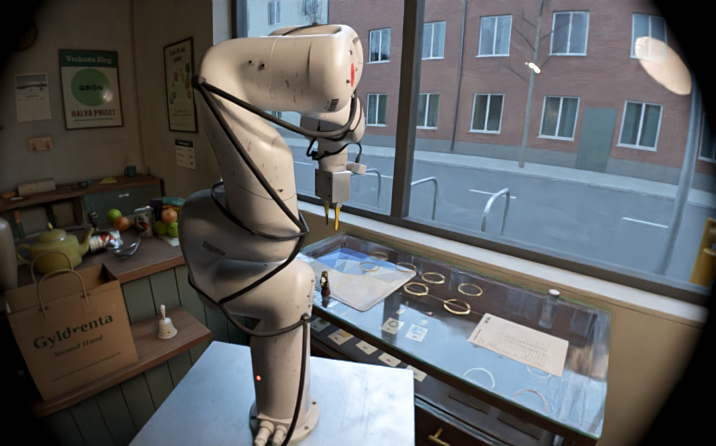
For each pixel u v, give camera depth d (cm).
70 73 230.3
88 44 235.4
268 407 50.2
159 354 101.3
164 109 243.5
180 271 126.7
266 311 44.5
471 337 76.7
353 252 122.9
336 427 54.3
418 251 127.1
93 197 229.9
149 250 124.0
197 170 227.7
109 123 262.9
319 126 69.0
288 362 47.6
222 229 38.8
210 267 44.8
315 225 161.6
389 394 61.8
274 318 44.5
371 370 68.0
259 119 35.0
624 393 88.4
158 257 118.4
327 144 77.5
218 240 39.3
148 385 124.0
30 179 225.1
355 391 62.4
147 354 100.7
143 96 266.4
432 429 72.0
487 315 85.6
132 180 259.8
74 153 247.2
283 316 44.2
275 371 47.6
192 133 221.5
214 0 178.0
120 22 249.5
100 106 254.2
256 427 52.5
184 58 207.7
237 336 156.3
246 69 33.8
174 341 108.1
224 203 39.8
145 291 116.9
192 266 42.7
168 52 220.9
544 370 65.3
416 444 76.2
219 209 39.4
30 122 216.6
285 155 36.1
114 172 275.6
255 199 36.0
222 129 32.5
